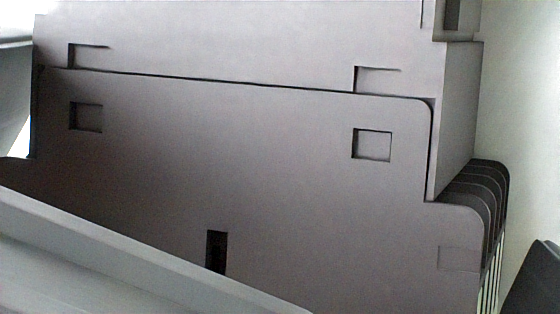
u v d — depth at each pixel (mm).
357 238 116
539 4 152
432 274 114
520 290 141
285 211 117
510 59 153
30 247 58
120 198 122
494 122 155
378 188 114
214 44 117
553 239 155
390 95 115
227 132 118
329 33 114
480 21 145
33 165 125
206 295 59
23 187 125
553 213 154
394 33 112
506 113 155
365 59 113
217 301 59
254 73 116
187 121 119
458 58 123
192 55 118
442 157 117
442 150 117
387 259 115
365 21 113
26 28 129
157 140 120
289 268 118
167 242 121
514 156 155
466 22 127
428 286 114
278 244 118
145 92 120
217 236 124
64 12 121
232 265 120
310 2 114
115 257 59
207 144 119
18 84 123
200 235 120
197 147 119
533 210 155
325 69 114
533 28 152
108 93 121
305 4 114
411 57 112
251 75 117
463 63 129
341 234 116
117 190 122
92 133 122
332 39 114
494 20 153
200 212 120
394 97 113
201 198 120
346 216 116
